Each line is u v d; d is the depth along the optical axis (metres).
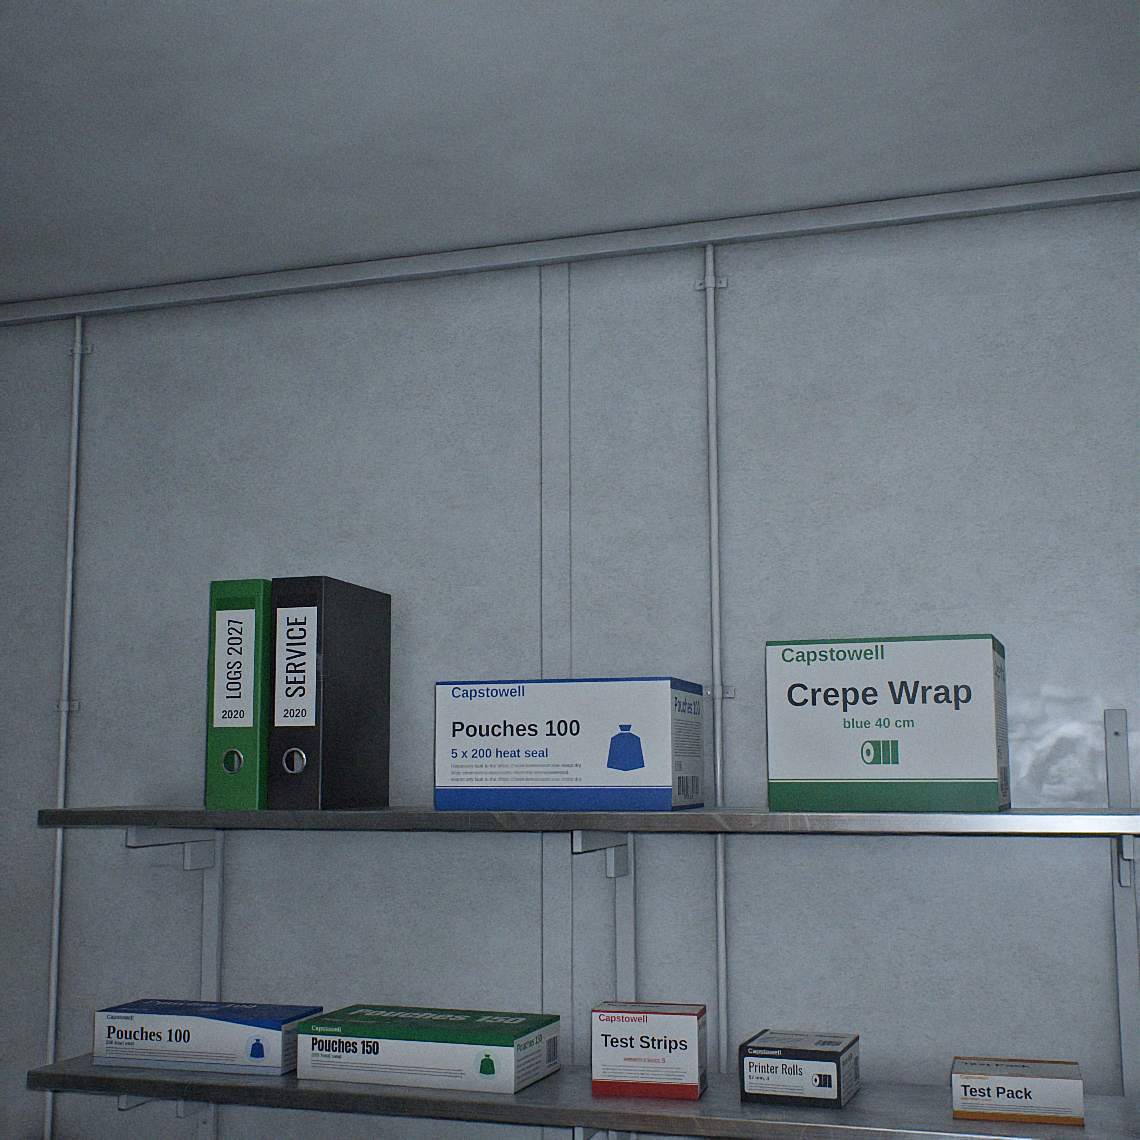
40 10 1.500
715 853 1.994
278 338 2.306
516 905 2.080
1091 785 1.869
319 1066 1.920
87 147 1.830
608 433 2.122
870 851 1.942
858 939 1.933
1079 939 1.852
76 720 2.335
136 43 1.569
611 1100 1.792
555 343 2.163
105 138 1.804
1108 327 1.929
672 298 2.116
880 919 1.928
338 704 1.979
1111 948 1.840
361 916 2.149
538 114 1.744
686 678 2.044
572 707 1.839
